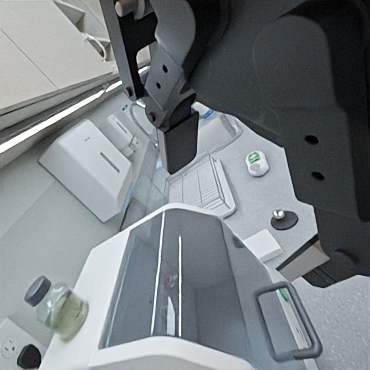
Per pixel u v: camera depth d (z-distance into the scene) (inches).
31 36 21.80
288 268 3.49
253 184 27.28
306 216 19.44
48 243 25.92
